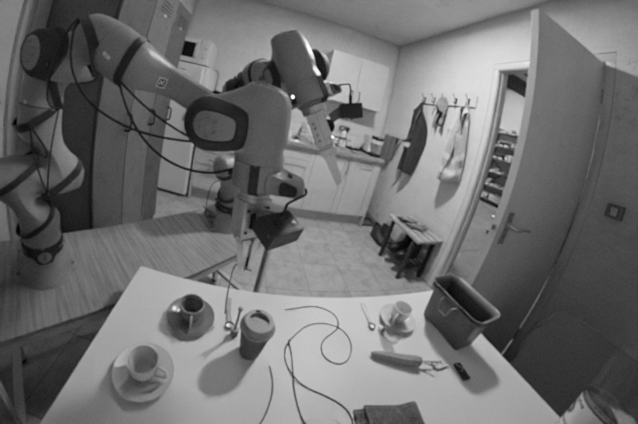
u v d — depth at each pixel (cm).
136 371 25.0
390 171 273.1
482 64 161.8
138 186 137.0
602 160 62.9
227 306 49.0
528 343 43.4
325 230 238.9
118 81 35.0
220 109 34.3
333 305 56.5
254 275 146.8
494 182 462.5
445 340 42.0
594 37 71.4
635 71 51.5
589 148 68.7
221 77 289.3
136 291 43.9
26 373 37.5
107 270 53.9
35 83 35.2
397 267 181.8
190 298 44.3
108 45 33.7
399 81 298.6
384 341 43.4
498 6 134.7
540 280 71.8
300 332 45.2
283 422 23.0
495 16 148.4
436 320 47.8
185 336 36.8
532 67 66.7
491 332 72.3
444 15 184.8
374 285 154.1
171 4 128.2
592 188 64.6
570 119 66.9
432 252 166.5
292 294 134.7
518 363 41.8
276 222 32.4
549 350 36.8
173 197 226.4
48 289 37.4
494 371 30.0
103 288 47.0
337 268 173.0
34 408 30.1
